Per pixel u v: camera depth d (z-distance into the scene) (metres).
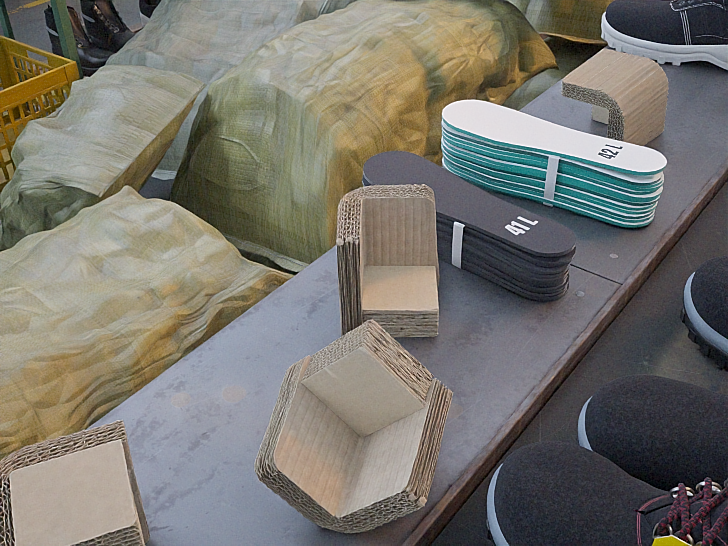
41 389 0.950
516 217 0.850
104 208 1.256
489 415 0.713
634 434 0.604
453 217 0.853
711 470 0.582
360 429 0.669
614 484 0.560
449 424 0.706
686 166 1.039
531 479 0.570
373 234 0.811
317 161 1.512
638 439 0.602
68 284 1.127
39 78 2.424
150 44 2.215
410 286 0.806
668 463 0.592
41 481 0.523
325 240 1.510
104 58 2.710
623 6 1.306
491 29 1.739
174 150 2.184
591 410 0.635
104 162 1.429
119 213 1.242
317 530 0.624
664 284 0.851
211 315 1.118
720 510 0.493
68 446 0.550
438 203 0.875
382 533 0.621
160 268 1.165
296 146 1.534
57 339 1.018
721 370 0.749
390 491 0.586
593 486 0.559
